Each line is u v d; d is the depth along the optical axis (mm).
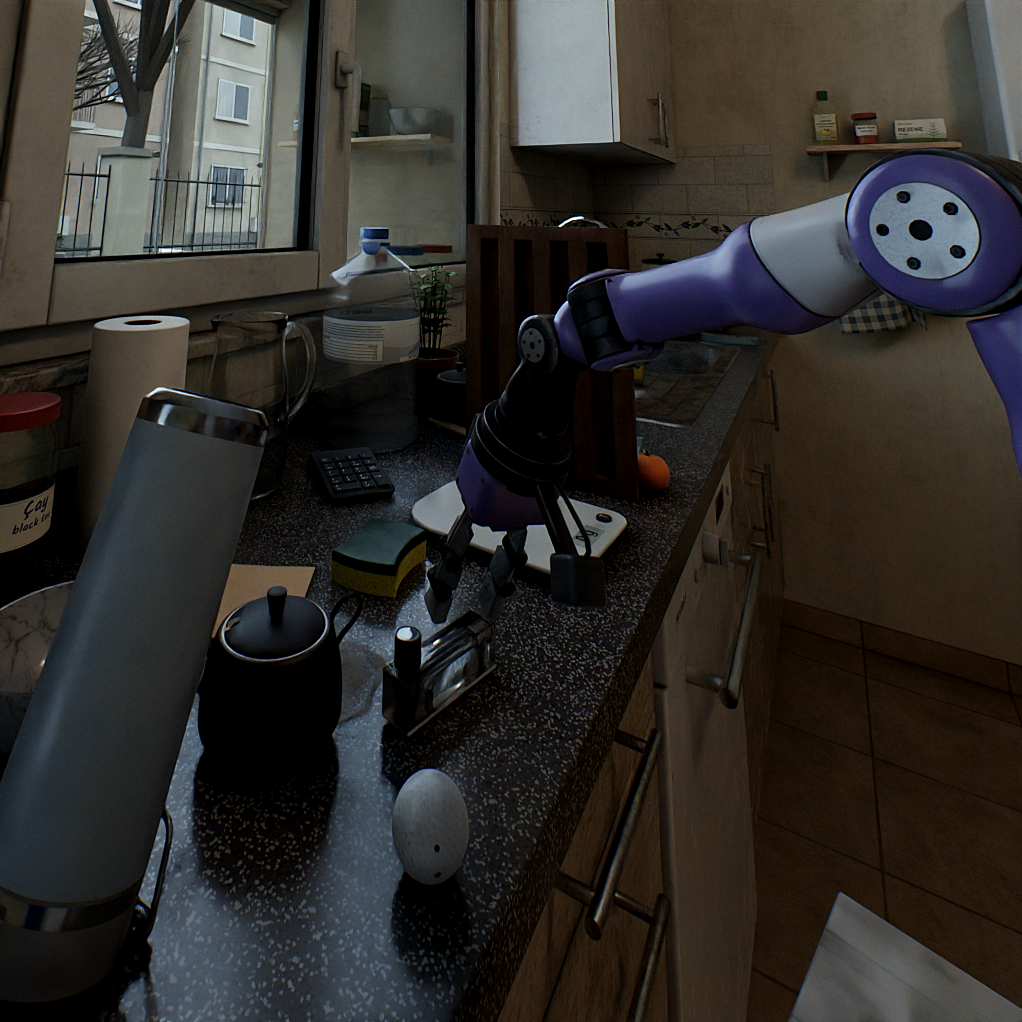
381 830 382
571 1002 490
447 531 707
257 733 408
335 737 450
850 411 2080
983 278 236
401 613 591
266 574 644
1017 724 1679
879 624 1956
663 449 1025
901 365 2034
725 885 917
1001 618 1825
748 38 2430
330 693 436
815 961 376
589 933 441
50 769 299
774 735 1627
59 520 748
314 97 1280
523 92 1976
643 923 644
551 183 2248
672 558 708
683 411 1222
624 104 1873
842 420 2087
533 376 436
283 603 463
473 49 1944
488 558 688
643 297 376
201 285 976
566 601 369
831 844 1345
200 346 934
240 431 377
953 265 243
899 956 380
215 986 304
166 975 308
